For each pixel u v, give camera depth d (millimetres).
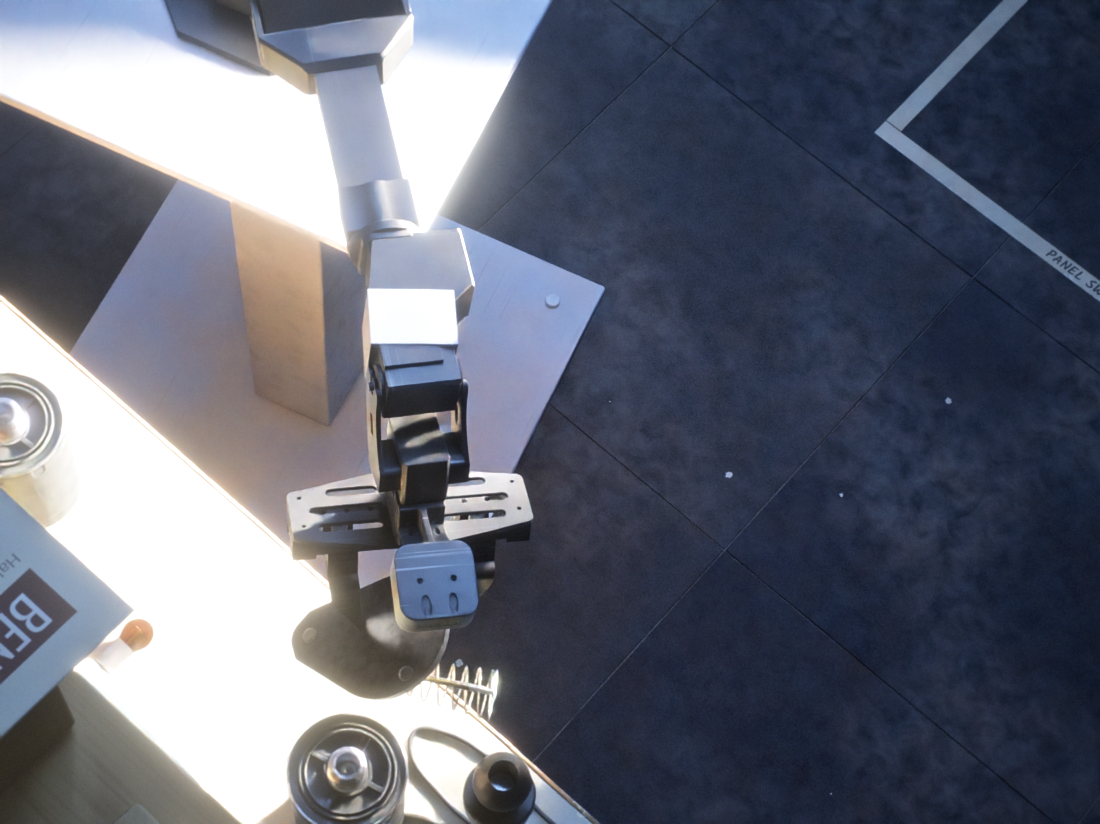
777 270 2623
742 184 2670
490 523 1292
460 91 1713
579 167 2662
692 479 2496
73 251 2557
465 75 1720
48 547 698
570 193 2646
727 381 2554
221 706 1488
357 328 2389
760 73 2742
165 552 1531
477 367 2522
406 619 1204
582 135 2682
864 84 2747
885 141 2714
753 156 2689
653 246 2623
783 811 2340
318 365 2325
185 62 1704
